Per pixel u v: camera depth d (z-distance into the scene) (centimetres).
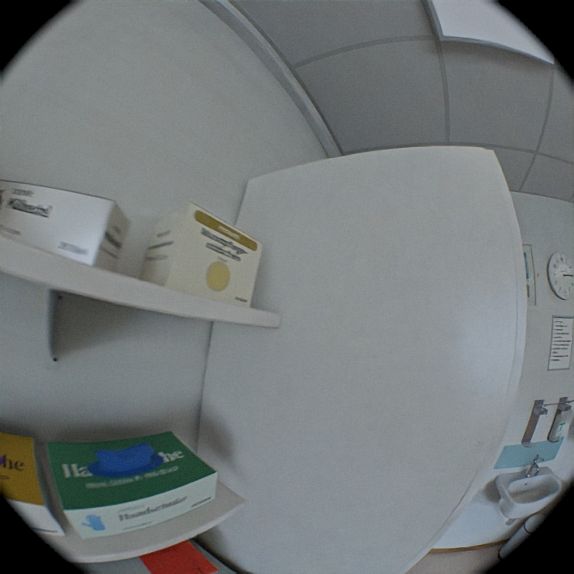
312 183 36.3
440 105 54.7
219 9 23.5
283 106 58.7
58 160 14.9
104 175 22.1
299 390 28.3
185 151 33.6
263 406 30.7
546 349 50.0
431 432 17.4
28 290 14.0
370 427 21.7
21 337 12.4
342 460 21.9
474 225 20.1
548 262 57.0
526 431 41.6
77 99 13.2
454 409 16.8
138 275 29.4
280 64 48.5
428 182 24.7
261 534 22.2
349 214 30.8
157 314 32.6
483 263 18.8
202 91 33.0
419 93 54.1
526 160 49.3
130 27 11.8
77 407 18.5
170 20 17.5
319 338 28.8
